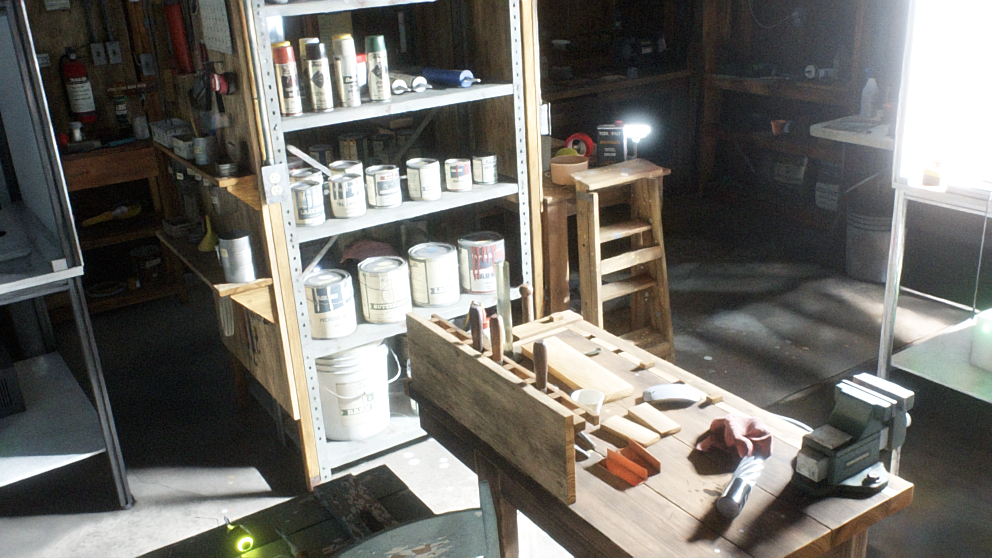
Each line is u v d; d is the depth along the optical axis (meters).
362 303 3.205
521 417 1.605
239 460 3.386
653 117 6.852
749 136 5.679
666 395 1.839
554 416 1.509
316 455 3.111
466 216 3.659
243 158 2.813
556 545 2.814
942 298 4.387
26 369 3.688
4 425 3.257
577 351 2.054
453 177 3.188
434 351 1.848
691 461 1.648
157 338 4.490
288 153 5.314
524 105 3.195
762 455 1.644
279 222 2.811
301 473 3.279
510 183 3.274
